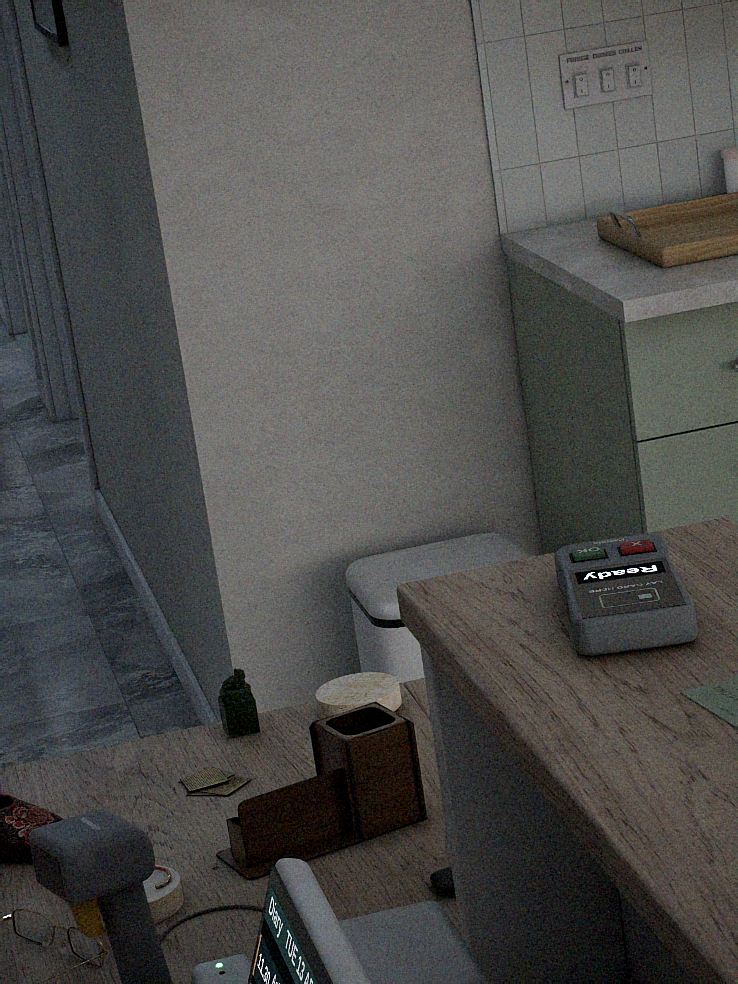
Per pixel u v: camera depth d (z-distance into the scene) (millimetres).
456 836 1896
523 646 1714
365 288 4014
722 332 3527
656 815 1425
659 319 3501
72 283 5677
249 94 3897
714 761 1486
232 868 2259
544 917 1929
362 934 1803
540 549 4190
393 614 3792
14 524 6125
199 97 3881
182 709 4767
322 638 4143
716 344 3529
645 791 1459
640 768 1491
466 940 1931
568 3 3965
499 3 3941
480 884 1910
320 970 1401
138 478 5058
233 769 2481
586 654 1671
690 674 1623
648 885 1345
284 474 4060
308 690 4160
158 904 2172
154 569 5104
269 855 2258
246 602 4099
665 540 1805
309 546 4099
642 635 1665
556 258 3795
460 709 1871
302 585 4113
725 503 3592
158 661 5042
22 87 5791
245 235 3950
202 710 4603
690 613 1664
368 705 2328
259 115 3908
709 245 3629
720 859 1361
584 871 1927
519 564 1880
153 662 5041
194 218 3925
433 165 3989
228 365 3995
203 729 2595
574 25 3976
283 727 2570
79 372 5971
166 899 2177
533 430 4081
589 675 1645
